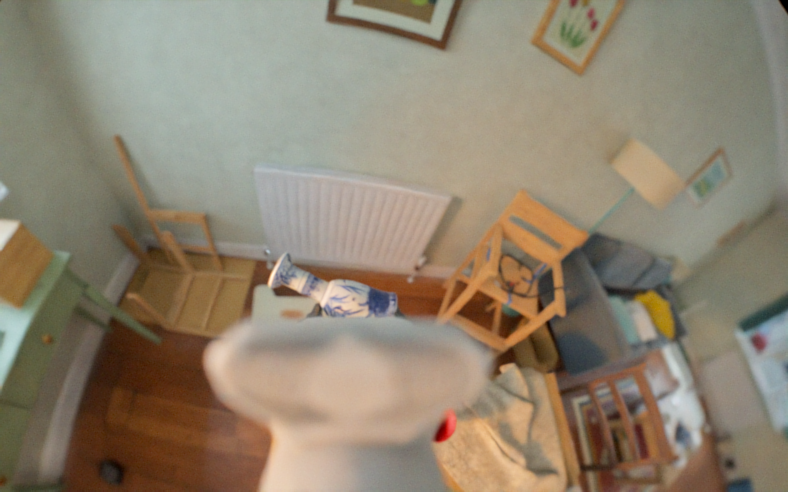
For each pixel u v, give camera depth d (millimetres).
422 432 84
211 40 488
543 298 1648
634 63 516
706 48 338
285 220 1101
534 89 692
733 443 1045
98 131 584
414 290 1603
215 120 722
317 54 600
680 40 370
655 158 617
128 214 1000
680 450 745
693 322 2127
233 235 1261
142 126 648
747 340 1300
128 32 359
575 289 1367
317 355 61
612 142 828
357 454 61
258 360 58
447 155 952
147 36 399
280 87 673
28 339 262
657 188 656
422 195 1028
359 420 65
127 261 1039
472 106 771
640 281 1524
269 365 60
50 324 344
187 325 1055
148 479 570
